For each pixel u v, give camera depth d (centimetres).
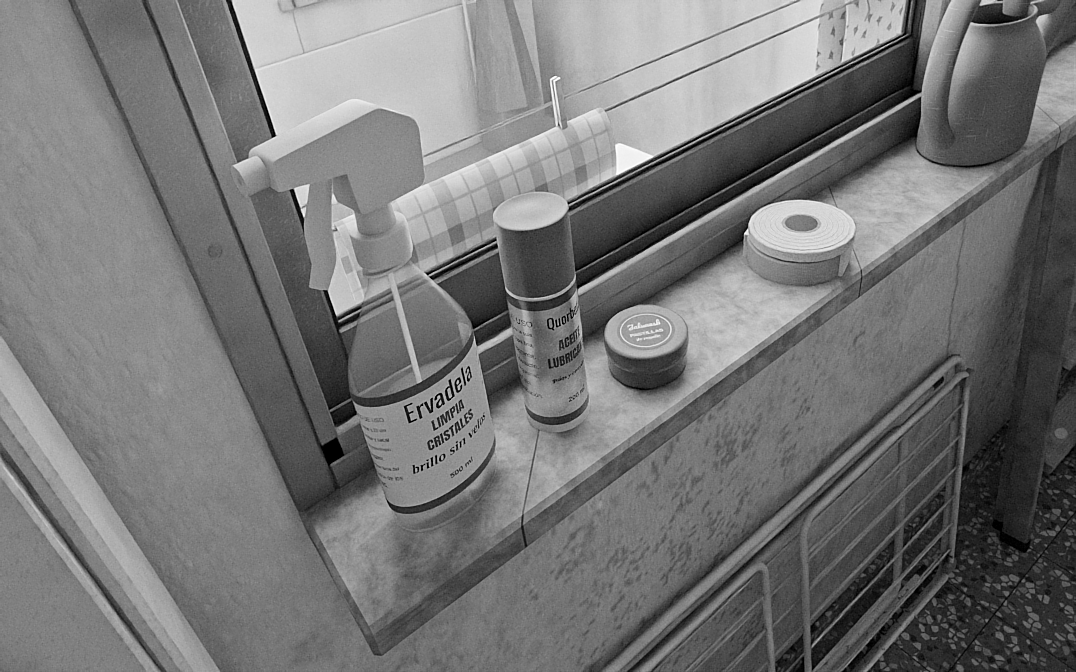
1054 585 145.7
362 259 39.4
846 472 116.0
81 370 39.9
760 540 100.6
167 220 39.4
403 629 45.1
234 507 49.2
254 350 44.5
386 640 44.5
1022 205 121.7
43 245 36.5
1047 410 134.3
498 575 70.6
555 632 81.2
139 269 39.7
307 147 33.9
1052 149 83.6
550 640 81.2
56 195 36.0
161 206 38.7
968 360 135.5
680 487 86.2
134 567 36.4
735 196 74.8
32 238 36.1
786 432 98.6
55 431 33.7
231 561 50.8
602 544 80.3
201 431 45.6
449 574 46.1
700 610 95.3
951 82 75.0
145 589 36.5
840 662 134.2
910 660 137.8
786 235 65.7
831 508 120.5
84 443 41.5
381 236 38.5
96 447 42.0
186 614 50.1
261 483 49.8
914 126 85.5
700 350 60.0
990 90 73.7
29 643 31.1
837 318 94.9
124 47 34.4
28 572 29.9
